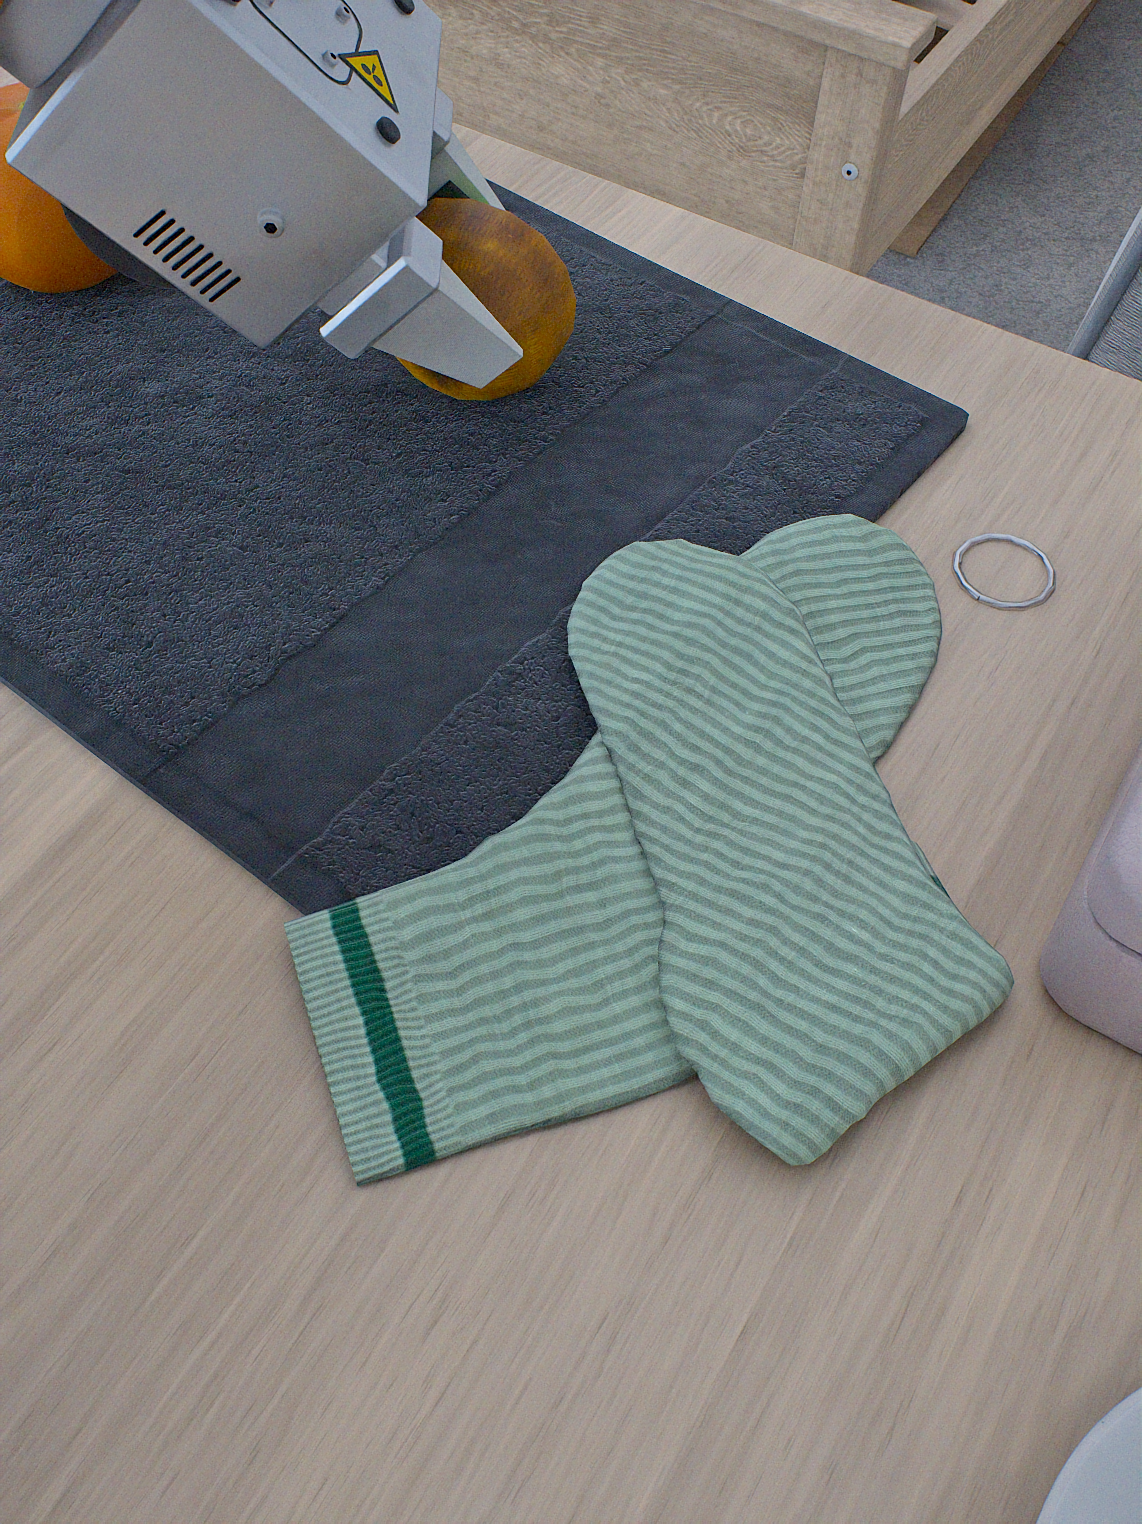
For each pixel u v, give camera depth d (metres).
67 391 0.410
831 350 0.430
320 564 0.373
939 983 0.295
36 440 0.397
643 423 0.409
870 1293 0.271
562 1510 0.248
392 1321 0.266
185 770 0.333
